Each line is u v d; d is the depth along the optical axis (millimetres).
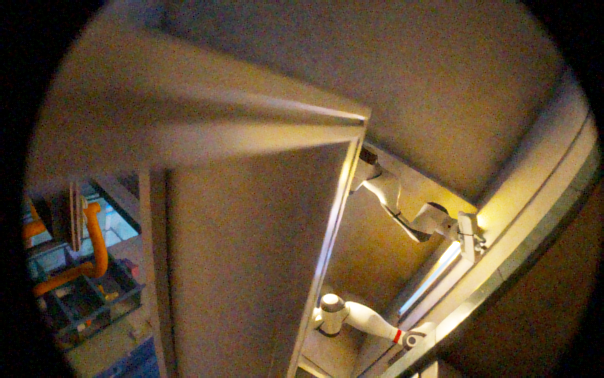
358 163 950
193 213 480
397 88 2649
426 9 2319
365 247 3299
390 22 2487
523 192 1727
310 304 403
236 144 110
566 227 366
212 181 438
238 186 418
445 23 2291
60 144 50
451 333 494
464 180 2627
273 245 422
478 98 2368
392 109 2728
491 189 2383
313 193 323
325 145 299
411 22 2410
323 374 2721
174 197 491
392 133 2797
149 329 2296
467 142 2519
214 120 95
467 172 2595
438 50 2390
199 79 81
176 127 80
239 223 439
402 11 2411
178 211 497
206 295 535
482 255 1782
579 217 352
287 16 2885
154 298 564
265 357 514
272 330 480
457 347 498
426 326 1030
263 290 460
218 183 434
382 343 2614
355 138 297
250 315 494
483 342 472
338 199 330
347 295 3613
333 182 308
